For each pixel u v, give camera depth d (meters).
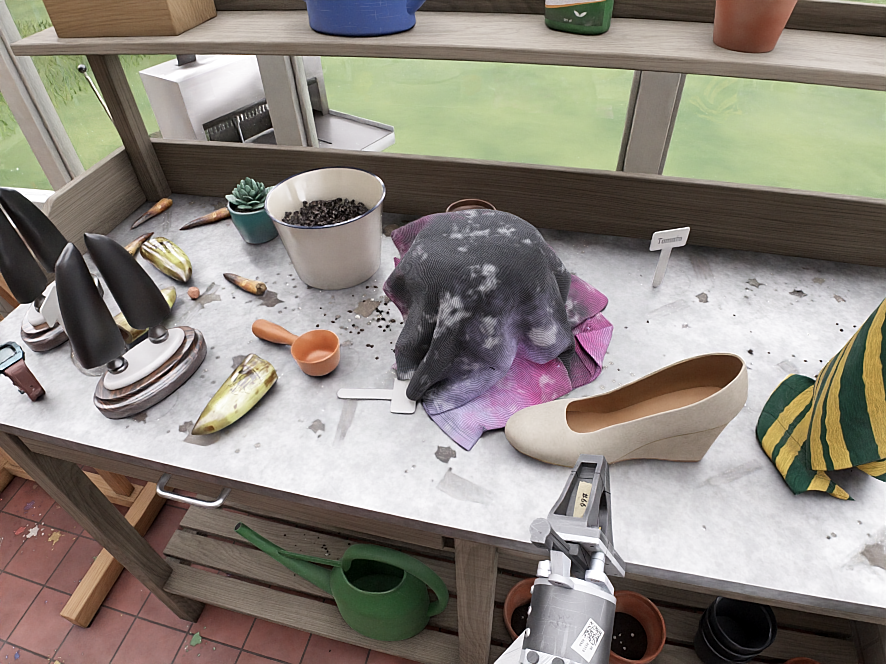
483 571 0.680
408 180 0.925
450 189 0.918
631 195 0.848
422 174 0.911
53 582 1.403
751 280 0.811
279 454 0.617
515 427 0.591
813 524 0.530
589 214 0.888
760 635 0.952
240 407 0.638
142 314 0.650
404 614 1.006
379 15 0.639
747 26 0.560
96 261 0.588
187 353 0.699
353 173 0.846
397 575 1.179
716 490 0.564
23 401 0.686
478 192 0.910
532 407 0.607
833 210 0.783
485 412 0.638
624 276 0.828
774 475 0.573
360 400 0.670
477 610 0.781
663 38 0.621
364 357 0.723
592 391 0.667
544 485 0.577
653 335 0.734
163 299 0.673
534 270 0.602
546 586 0.355
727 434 0.614
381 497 0.574
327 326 0.769
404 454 0.611
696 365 0.555
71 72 4.623
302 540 1.254
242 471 0.602
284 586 1.180
